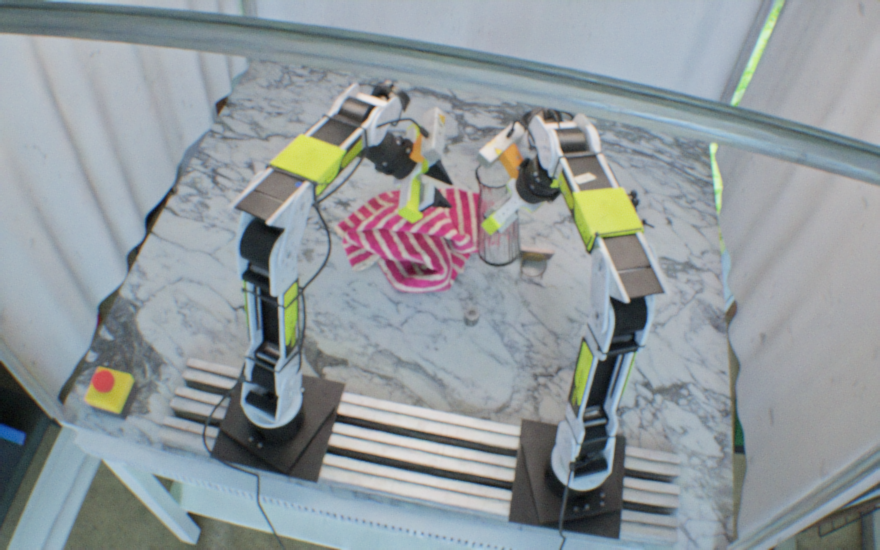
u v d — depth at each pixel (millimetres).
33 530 1743
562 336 1333
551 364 1294
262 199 797
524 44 1605
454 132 1643
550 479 1068
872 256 879
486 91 414
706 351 1344
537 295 1384
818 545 1984
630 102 401
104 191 1202
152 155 1349
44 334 1066
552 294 1389
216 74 1583
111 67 1123
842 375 929
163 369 1202
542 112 989
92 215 1143
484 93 415
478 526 1102
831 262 1007
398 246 1336
